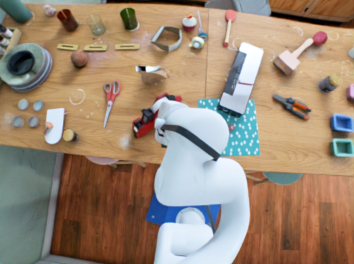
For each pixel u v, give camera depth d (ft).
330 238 4.816
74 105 2.514
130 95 2.553
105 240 4.768
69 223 4.842
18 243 3.650
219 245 0.870
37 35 2.805
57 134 2.329
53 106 2.509
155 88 2.579
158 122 1.122
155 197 5.022
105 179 5.150
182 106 1.271
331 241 4.797
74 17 2.687
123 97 2.545
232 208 0.939
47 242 4.543
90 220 4.881
